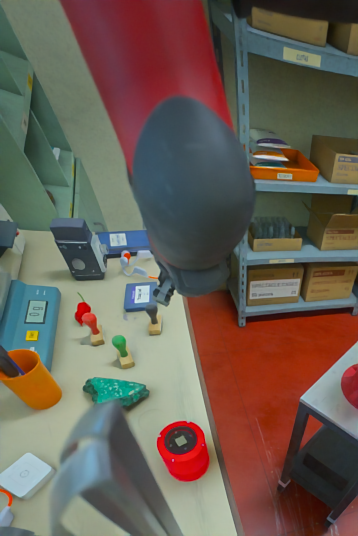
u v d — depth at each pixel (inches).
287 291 76.31
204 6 47.08
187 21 6.91
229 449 58.68
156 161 7.15
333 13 9.11
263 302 77.01
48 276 30.83
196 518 19.40
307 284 76.81
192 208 7.63
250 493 54.49
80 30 6.93
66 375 24.02
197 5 7.18
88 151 53.43
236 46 39.08
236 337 75.93
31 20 44.85
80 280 31.11
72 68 47.50
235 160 7.73
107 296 30.24
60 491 4.02
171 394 24.43
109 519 8.17
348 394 34.43
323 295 81.14
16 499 18.17
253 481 55.82
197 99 7.13
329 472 45.82
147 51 6.68
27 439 20.47
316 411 33.54
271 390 68.01
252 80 53.00
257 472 56.91
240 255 61.83
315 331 81.36
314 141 58.18
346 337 81.84
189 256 9.51
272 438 61.34
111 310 29.11
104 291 30.64
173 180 7.26
